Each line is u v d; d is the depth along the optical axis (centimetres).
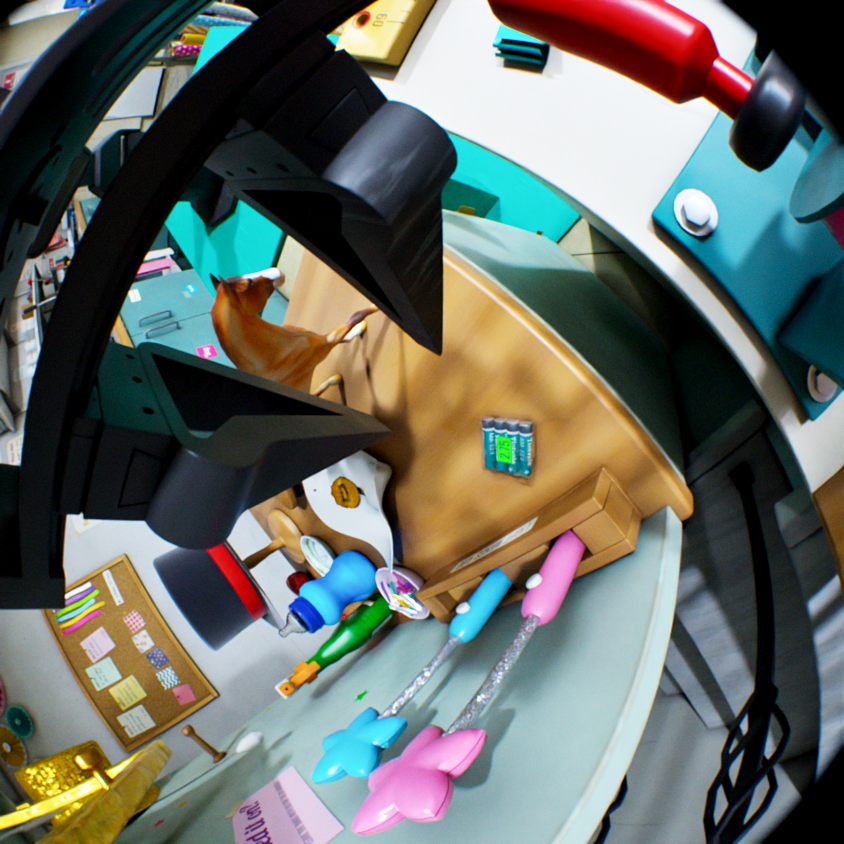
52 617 89.9
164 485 5.1
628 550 17.8
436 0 7.9
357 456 40.4
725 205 6.3
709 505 25.6
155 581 121.7
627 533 18.1
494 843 6.1
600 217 11.2
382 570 44.5
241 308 19.4
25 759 43.0
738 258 7.0
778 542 18.9
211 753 35.9
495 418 26.6
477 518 32.2
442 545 37.4
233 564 52.5
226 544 50.1
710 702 40.0
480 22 8.0
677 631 46.2
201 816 17.8
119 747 72.6
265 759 28.2
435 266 7.3
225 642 49.9
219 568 51.2
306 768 21.6
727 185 5.8
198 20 36.7
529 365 22.8
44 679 73.0
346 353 35.2
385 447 37.2
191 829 15.2
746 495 19.1
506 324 22.7
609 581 18.2
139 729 81.3
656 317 69.3
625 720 8.2
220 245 43.3
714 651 26.9
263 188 5.5
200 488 5.1
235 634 51.4
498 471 28.5
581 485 22.2
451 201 73.1
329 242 7.8
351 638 45.8
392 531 42.9
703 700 41.6
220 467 5.0
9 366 136.5
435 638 35.0
